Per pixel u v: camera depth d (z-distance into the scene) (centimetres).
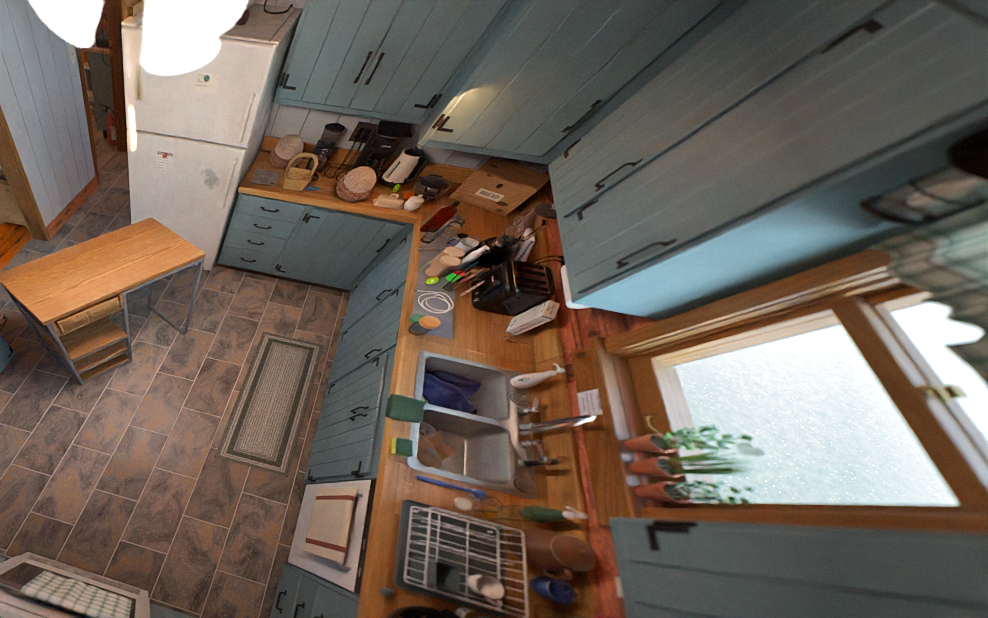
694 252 98.8
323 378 256.6
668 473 104.5
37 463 222.5
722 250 96.4
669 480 106.4
